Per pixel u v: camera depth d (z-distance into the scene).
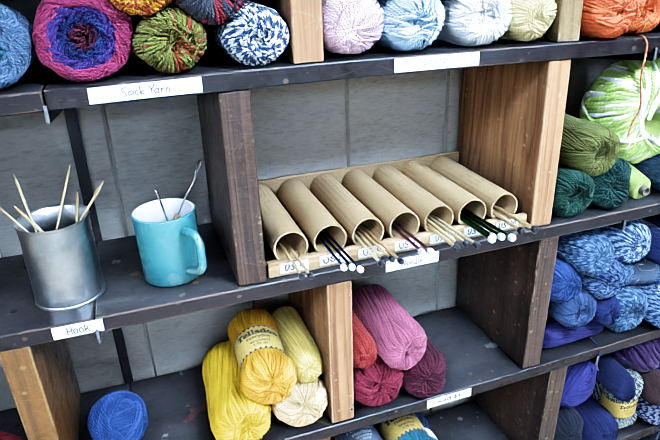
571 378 1.133
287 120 0.940
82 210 0.746
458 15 0.721
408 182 0.924
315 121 0.957
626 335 1.087
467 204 0.913
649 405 1.218
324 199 0.911
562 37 0.779
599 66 1.109
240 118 0.672
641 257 1.006
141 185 0.900
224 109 0.661
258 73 0.655
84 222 0.706
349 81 0.950
